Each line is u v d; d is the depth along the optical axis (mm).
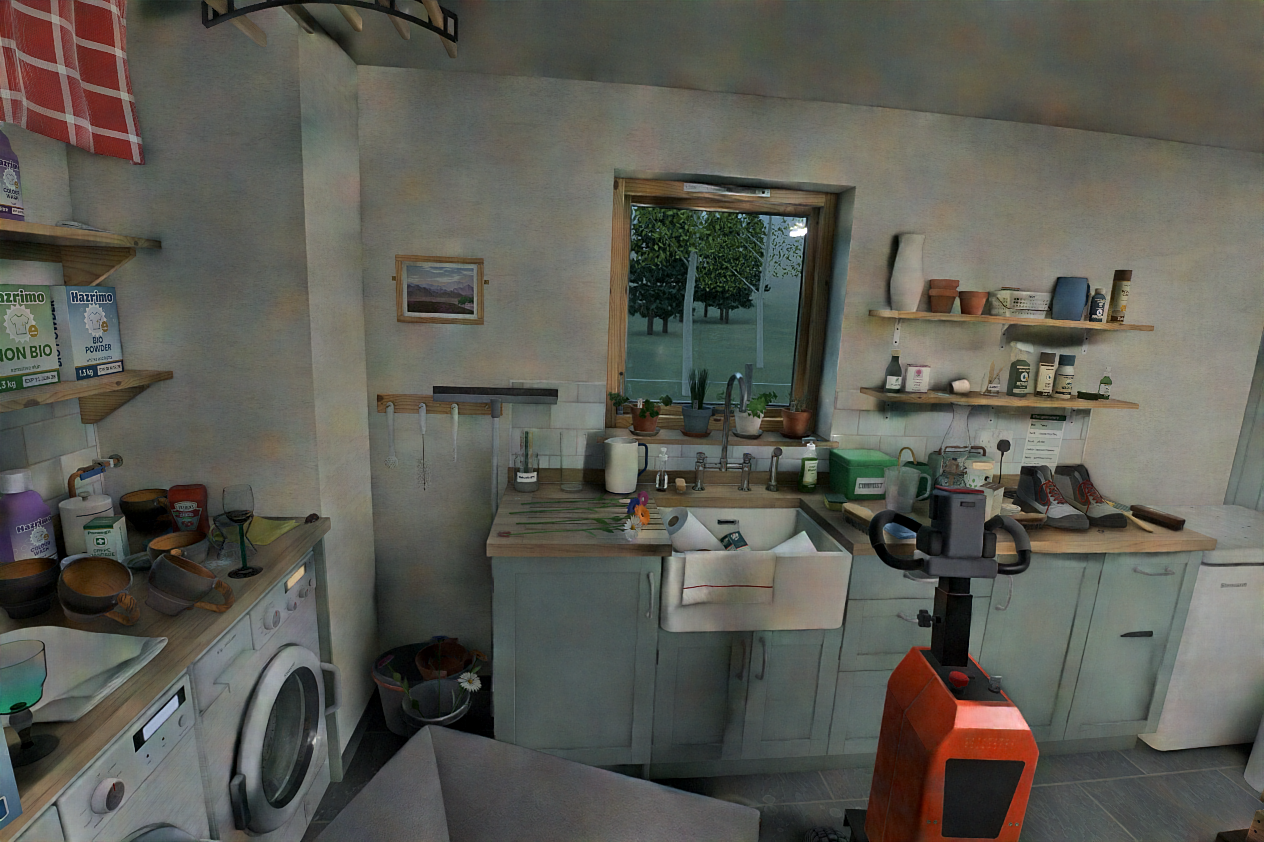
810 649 1934
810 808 1941
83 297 1423
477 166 2077
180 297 1640
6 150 1204
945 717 1249
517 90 2041
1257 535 2173
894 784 1388
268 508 1781
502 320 2189
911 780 1304
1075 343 2438
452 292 2145
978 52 1668
